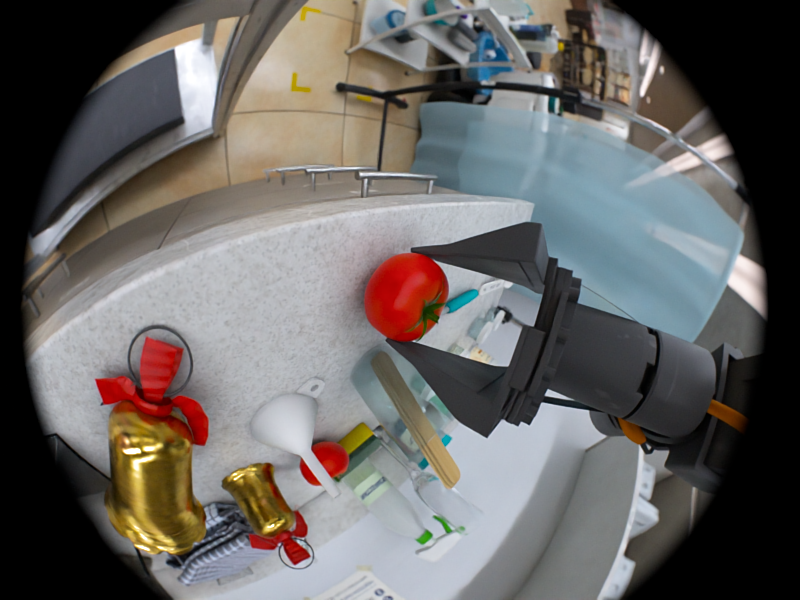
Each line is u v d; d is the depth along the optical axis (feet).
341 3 1.022
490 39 1.717
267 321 0.332
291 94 1.791
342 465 0.601
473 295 0.944
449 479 0.510
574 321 0.292
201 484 0.333
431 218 0.513
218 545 0.275
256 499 0.390
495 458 1.485
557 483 1.204
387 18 1.145
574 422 1.690
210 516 0.333
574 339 0.280
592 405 0.266
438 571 0.752
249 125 1.717
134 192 1.064
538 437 1.610
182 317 0.214
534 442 1.573
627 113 0.631
